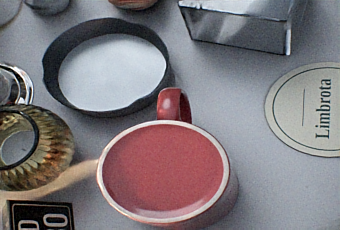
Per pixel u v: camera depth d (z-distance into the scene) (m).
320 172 0.479
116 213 0.492
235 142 0.497
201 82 0.518
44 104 0.532
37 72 0.544
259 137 0.495
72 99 0.526
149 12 0.548
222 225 0.476
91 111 0.491
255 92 0.509
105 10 0.555
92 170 0.506
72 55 0.540
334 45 0.512
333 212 0.468
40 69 0.544
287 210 0.473
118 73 0.528
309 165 0.482
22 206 0.457
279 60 0.515
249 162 0.490
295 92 0.502
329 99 0.495
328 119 0.490
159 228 0.483
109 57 0.534
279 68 0.512
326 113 0.492
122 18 0.549
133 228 0.486
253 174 0.486
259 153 0.491
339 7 0.523
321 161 0.482
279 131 0.493
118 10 0.553
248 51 0.522
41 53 0.550
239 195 0.482
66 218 0.488
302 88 0.502
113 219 0.490
